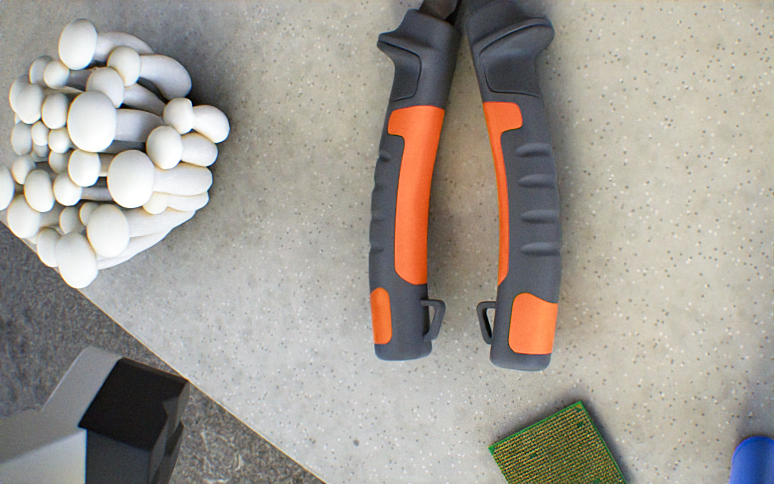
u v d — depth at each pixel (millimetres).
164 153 292
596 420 273
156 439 88
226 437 1438
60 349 1626
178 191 311
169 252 350
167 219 322
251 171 328
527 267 252
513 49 256
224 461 1445
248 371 336
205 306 343
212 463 1459
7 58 397
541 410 282
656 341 263
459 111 288
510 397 286
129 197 284
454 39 273
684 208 256
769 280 245
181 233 346
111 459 87
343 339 314
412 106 270
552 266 253
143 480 88
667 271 260
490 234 286
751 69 243
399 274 271
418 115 270
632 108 261
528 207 252
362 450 314
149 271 356
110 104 281
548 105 274
